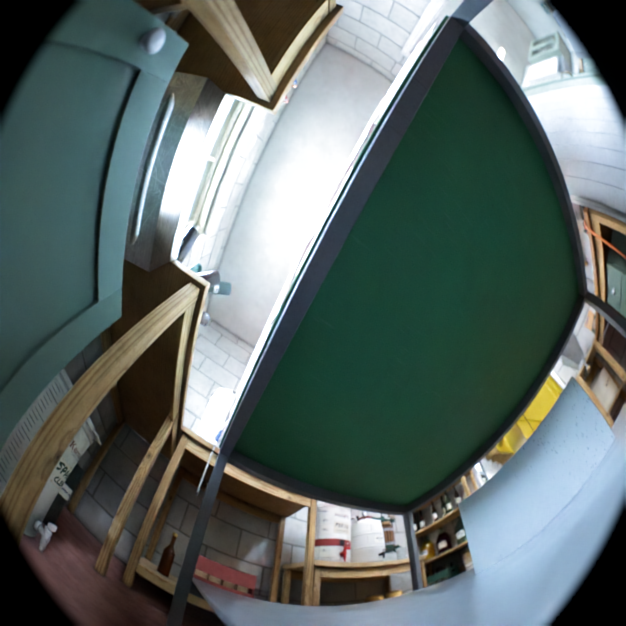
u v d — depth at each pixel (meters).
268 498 1.194
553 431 0.191
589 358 0.544
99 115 0.100
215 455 1.009
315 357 0.586
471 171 0.364
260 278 2.437
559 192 0.279
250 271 2.412
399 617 0.106
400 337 0.547
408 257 0.467
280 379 0.624
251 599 0.329
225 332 2.680
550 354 0.537
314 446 0.743
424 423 0.677
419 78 0.267
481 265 0.450
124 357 0.316
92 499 0.532
